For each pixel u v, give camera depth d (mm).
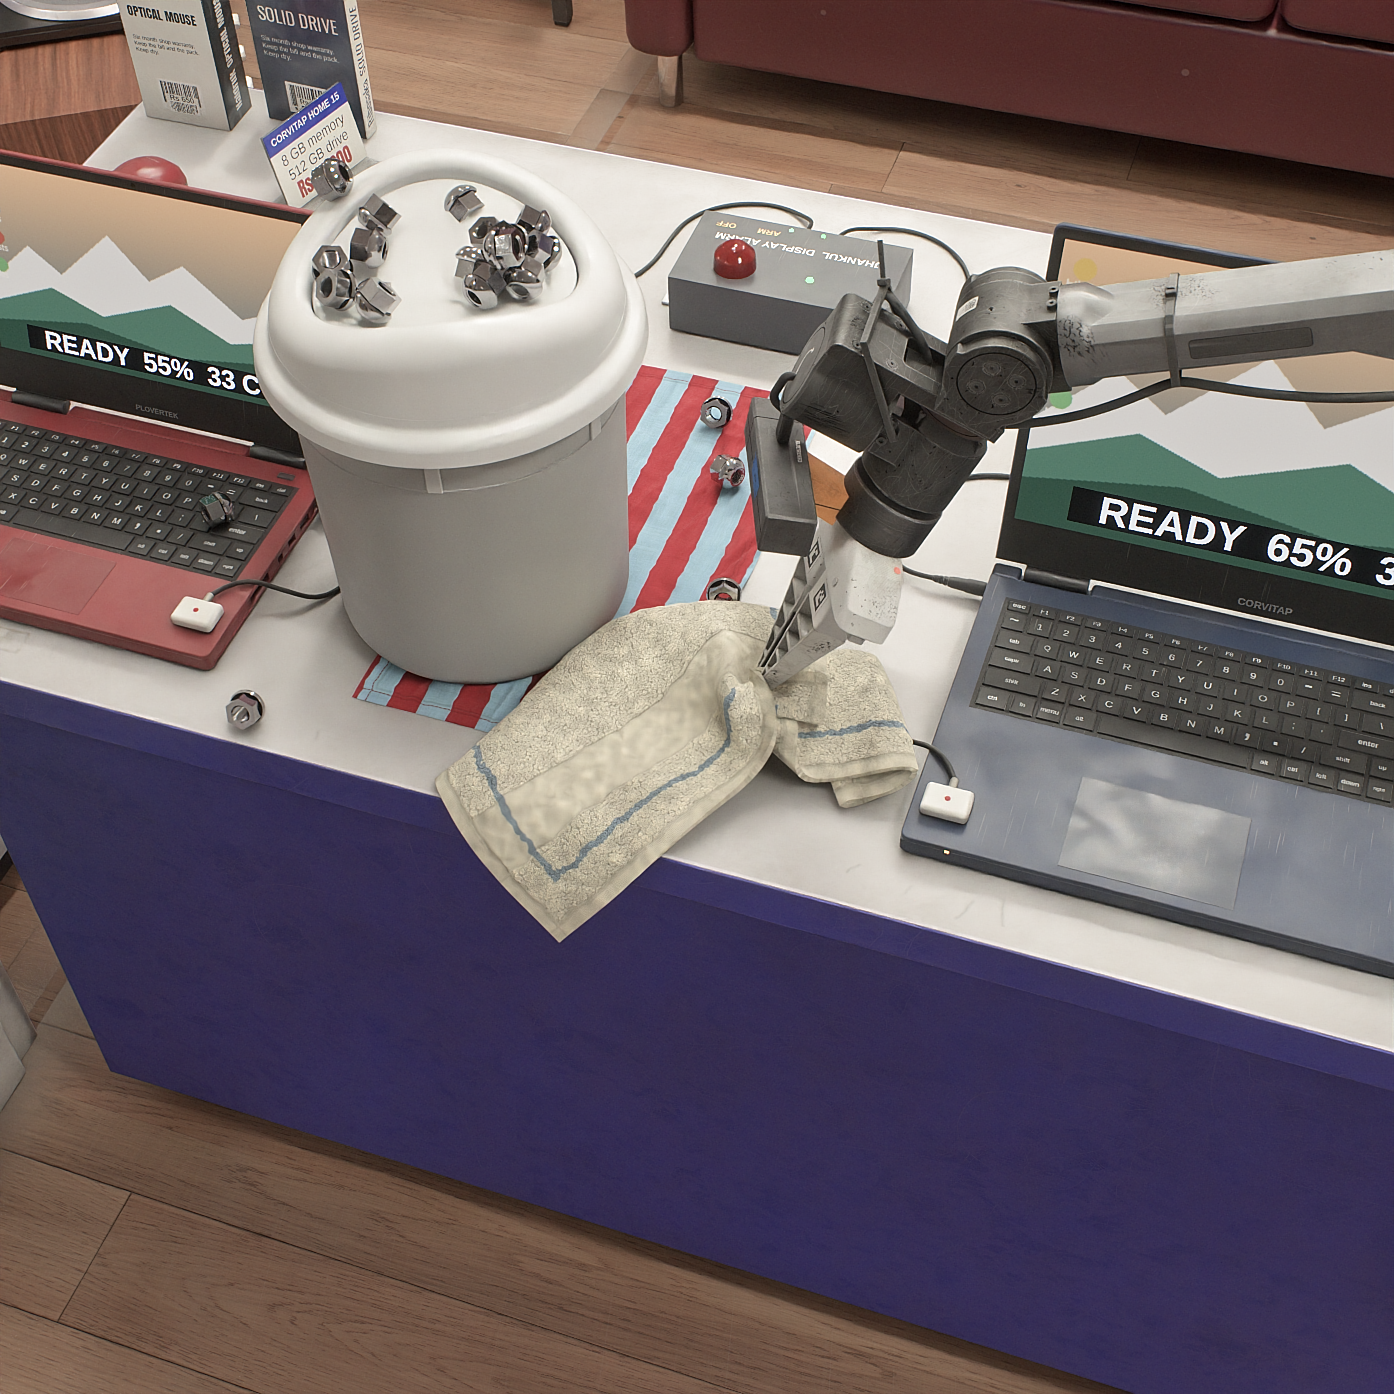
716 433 1494
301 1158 1995
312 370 1145
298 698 1331
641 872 1236
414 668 1320
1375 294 1007
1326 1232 1465
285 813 1524
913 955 1222
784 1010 1491
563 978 1565
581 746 1282
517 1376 1844
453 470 1170
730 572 1397
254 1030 1818
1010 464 1466
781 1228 1755
